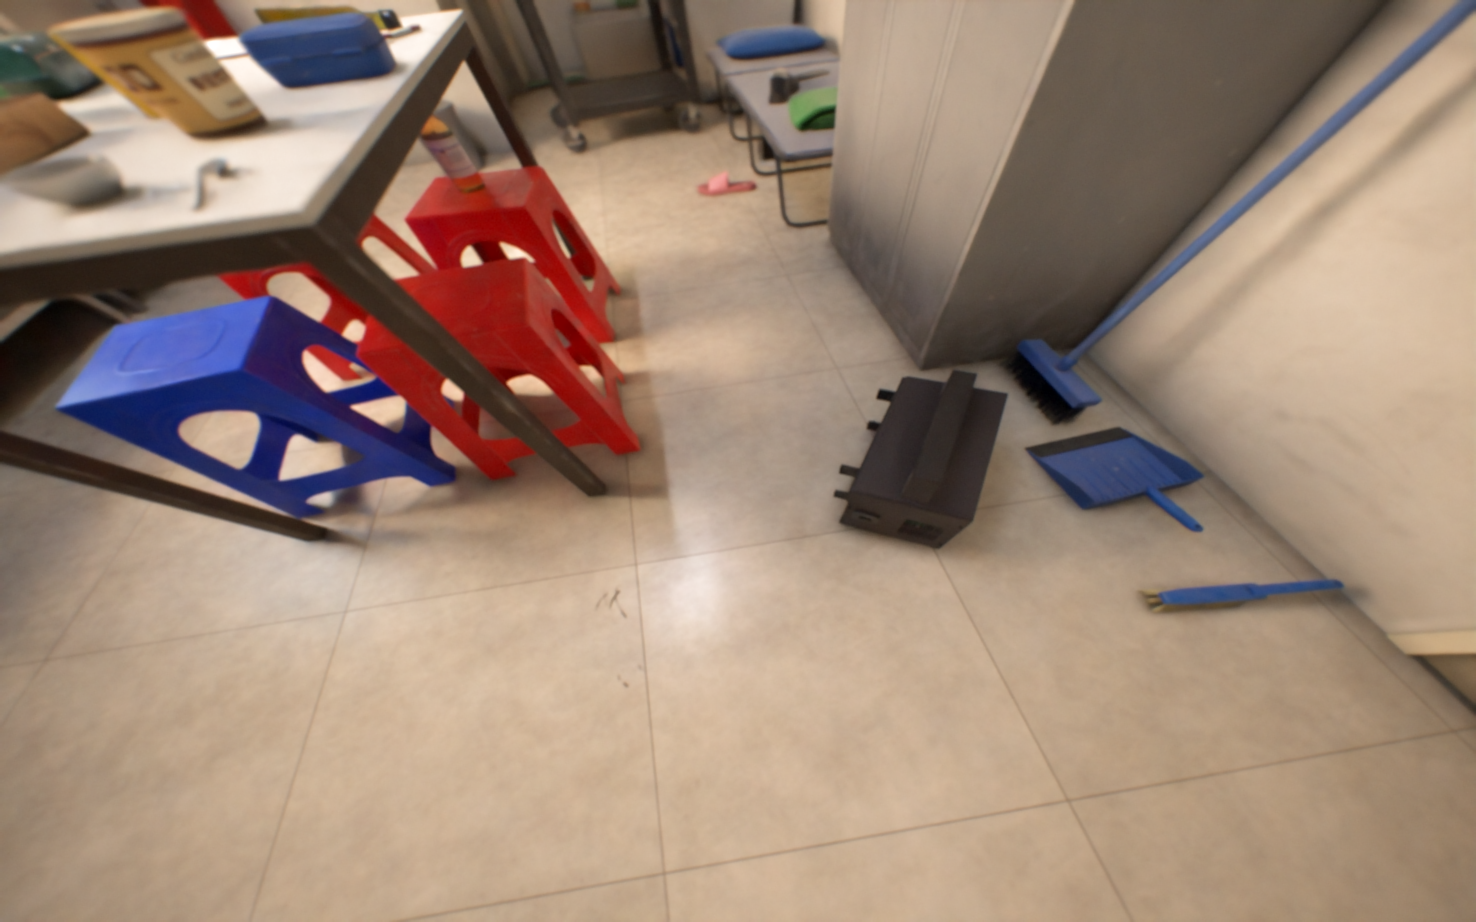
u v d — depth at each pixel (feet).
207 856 2.267
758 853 2.121
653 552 3.090
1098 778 2.194
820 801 2.220
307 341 2.851
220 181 1.448
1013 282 3.107
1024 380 3.684
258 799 2.397
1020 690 2.440
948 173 2.770
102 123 1.999
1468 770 2.113
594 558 3.096
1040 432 3.455
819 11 7.167
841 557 2.969
